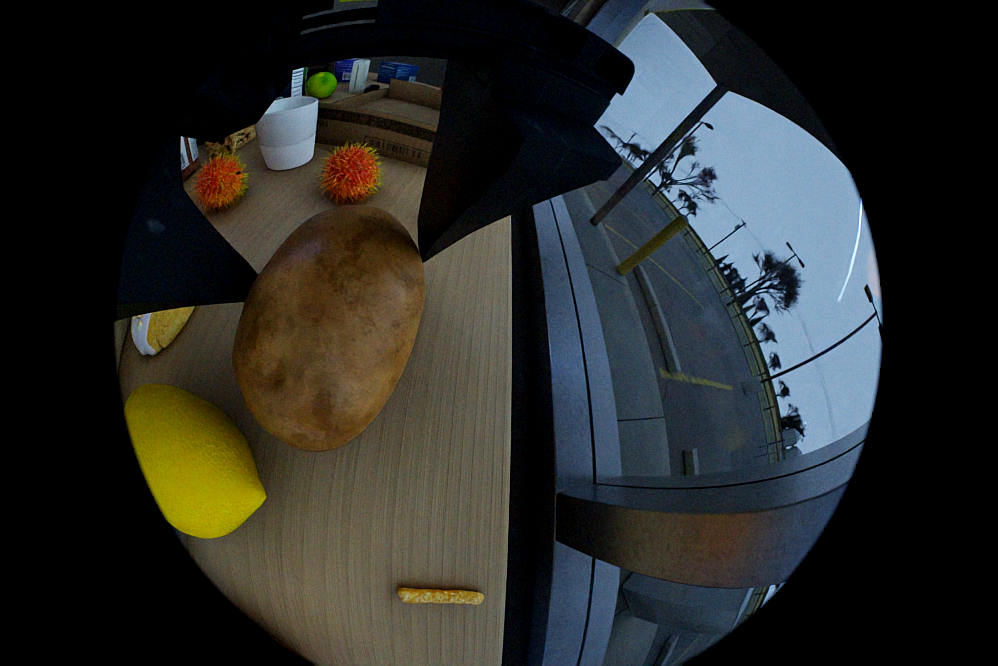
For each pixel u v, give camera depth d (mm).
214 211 76
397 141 175
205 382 52
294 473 63
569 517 143
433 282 144
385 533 69
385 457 87
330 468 73
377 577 55
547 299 281
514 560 147
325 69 896
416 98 294
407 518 77
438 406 110
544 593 120
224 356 63
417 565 66
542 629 93
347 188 127
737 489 69
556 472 180
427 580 63
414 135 171
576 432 210
